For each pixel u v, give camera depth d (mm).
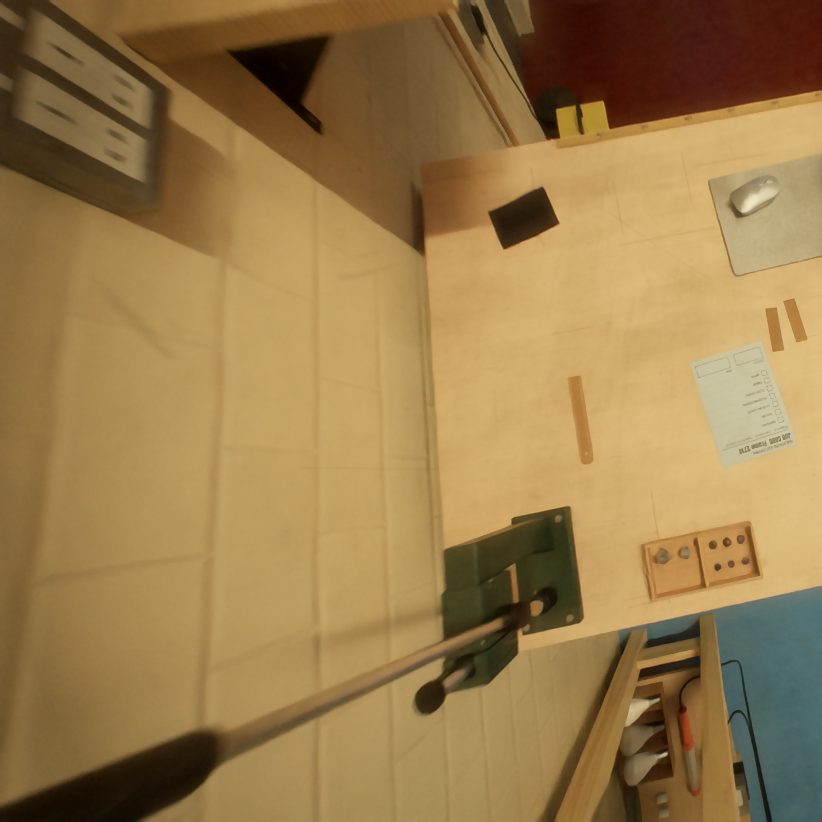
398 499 441
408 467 466
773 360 498
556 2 1730
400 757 381
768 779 1136
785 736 1157
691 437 480
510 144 1091
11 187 213
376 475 417
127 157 242
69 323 224
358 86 509
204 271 296
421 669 427
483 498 468
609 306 516
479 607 284
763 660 1198
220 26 275
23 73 207
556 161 562
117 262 249
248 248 331
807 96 576
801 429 480
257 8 271
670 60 1658
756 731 1160
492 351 505
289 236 371
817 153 559
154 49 280
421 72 678
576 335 508
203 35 278
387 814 356
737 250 525
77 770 198
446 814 423
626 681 911
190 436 268
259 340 326
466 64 886
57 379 216
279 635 298
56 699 196
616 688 888
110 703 212
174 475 256
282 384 337
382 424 439
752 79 1633
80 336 227
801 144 562
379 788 354
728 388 490
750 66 1646
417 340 528
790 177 546
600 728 751
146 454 245
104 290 241
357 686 165
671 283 521
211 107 323
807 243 525
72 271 229
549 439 482
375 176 508
